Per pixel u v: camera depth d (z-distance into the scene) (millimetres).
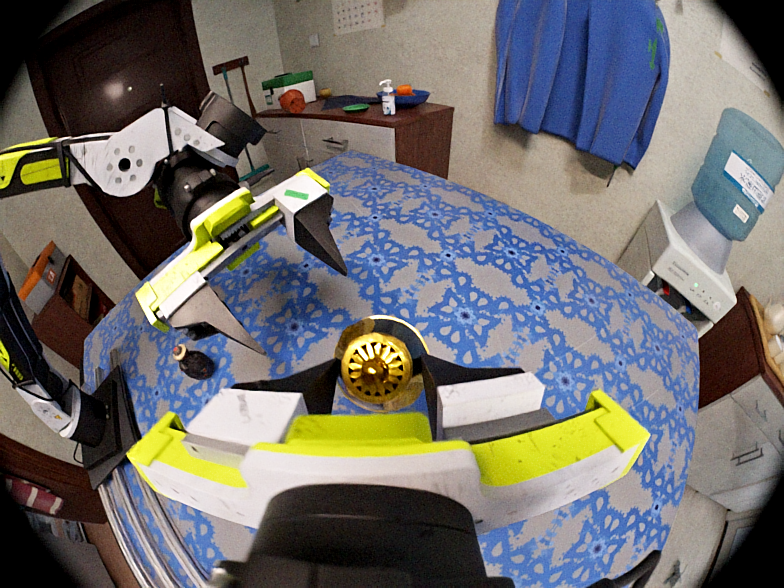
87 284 860
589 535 151
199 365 287
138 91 713
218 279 450
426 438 51
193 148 159
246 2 737
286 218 194
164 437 61
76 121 451
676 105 291
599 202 723
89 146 77
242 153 1489
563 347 332
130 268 1147
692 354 273
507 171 937
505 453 62
